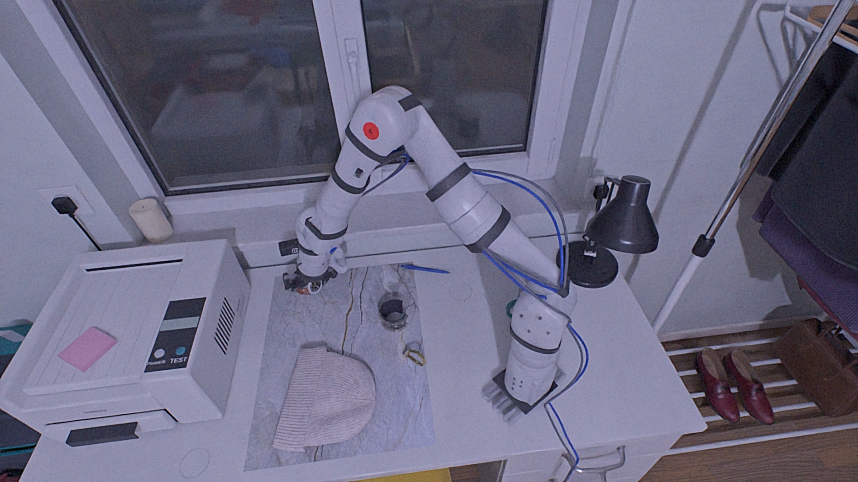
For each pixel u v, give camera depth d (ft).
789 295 5.907
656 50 3.250
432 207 4.237
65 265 4.000
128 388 2.880
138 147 3.815
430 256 4.279
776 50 3.368
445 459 2.972
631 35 3.148
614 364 3.428
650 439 3.310
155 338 2.938
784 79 3.556
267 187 4.259
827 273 3.549
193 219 4.208
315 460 2.987
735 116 3.752
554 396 3.049
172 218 4.226
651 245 2.695
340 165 2.495
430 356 3.519
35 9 2.935
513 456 3.010
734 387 5.790
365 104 2.205
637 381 3.325
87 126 3.458
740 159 4.100
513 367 2.958
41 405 2.814
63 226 3.700
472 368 3.436
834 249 3.183
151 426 3.046
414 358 3.496
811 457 5.167
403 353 3.510
